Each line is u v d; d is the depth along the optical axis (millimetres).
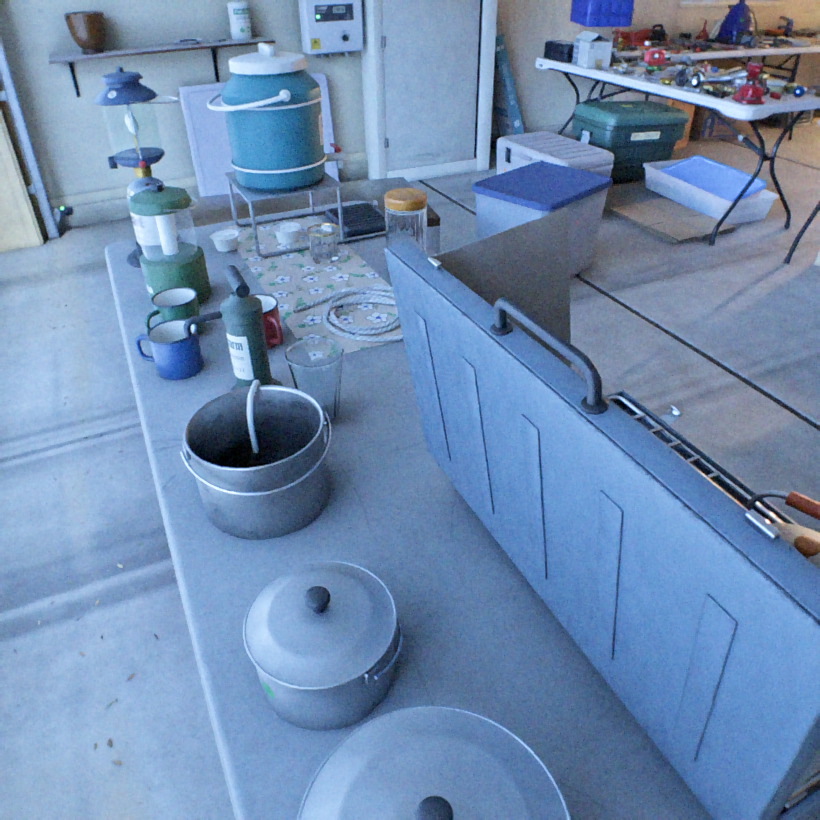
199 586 795
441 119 4406
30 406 2402
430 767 478
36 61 3462
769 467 2066
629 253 3477
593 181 3038
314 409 895
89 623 1624
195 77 3844
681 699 467
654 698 515
